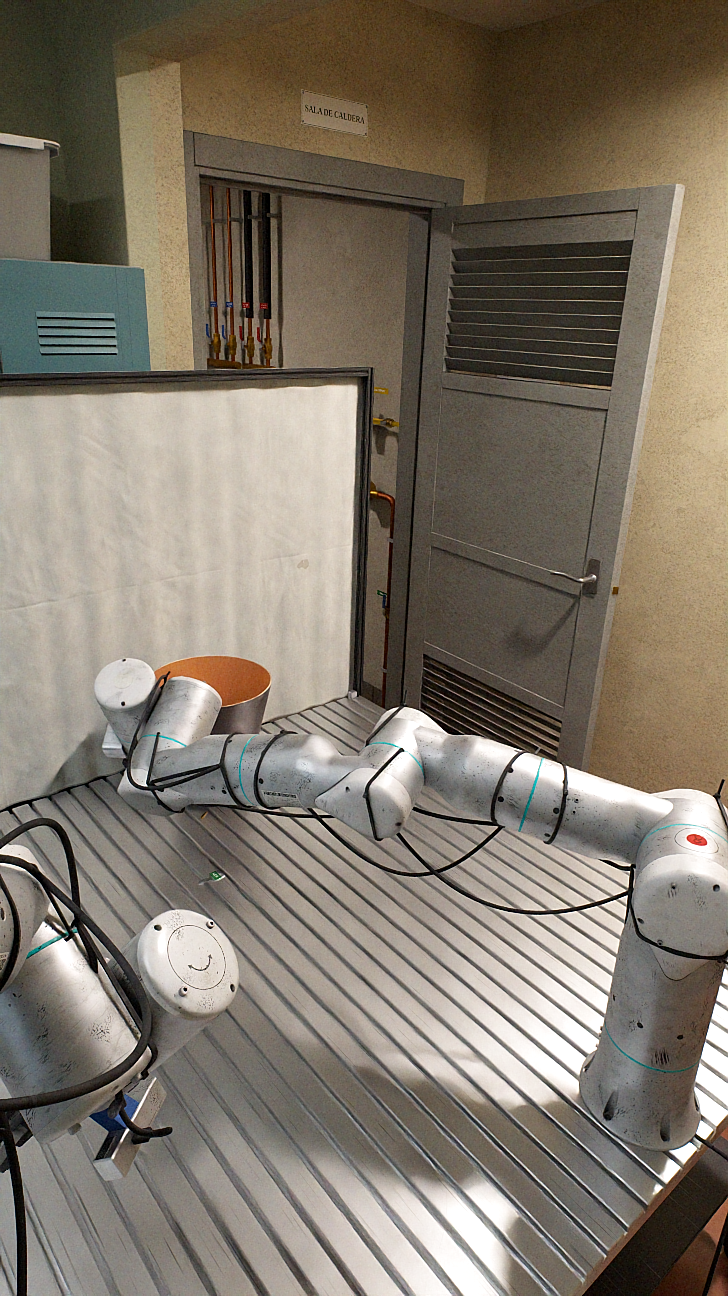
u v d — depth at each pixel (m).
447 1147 1.044
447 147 2.579
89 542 1.627
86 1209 0.960
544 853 1.621
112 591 1.702
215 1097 1.112
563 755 2.658
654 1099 1.039
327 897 1.476
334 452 1.954
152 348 1.868
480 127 2.638
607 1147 1.052
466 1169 1.018
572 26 2.380
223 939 0.722
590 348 2.270
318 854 1.591
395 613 3.277
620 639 2.723
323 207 3.364
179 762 1.194
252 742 1.157
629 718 2.767
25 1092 0.586
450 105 2.537
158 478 1.685
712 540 2.399
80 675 1.711
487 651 2.841
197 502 1.761
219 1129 1.057
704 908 0.906
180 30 1.512
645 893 0.928
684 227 2.260
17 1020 0.594
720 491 2.348
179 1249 0.923
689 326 2.310
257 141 2.179
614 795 1.030
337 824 1.685
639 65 2.258
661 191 2.004
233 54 2.068
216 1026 1.206
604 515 2.334
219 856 1.576
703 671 2.517
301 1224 0.952
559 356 2.348
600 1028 1.104
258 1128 1.060
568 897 1.498
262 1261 0.914
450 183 2.618
